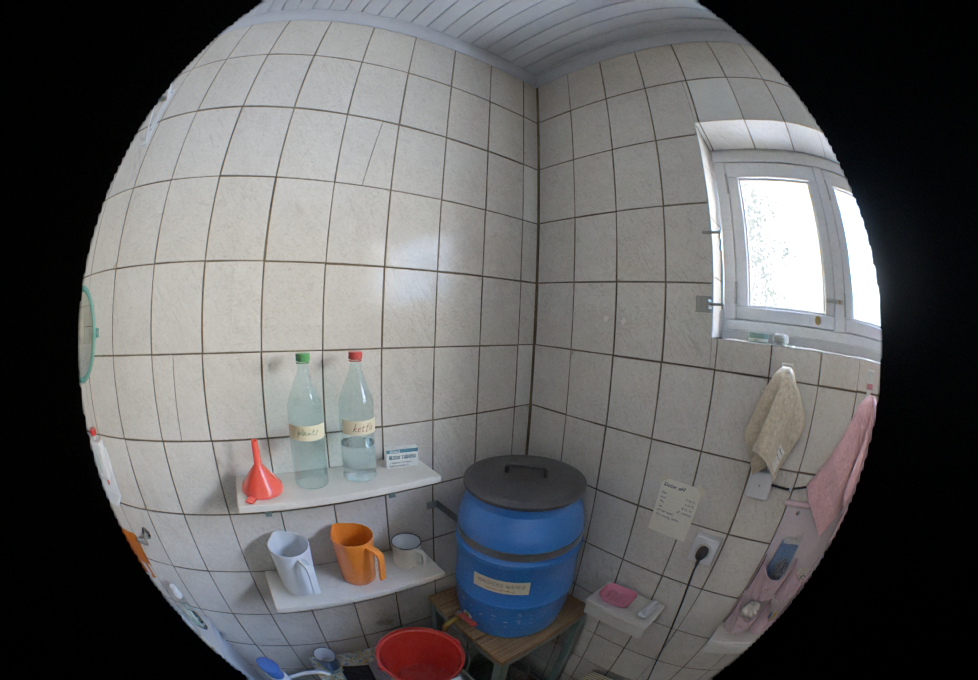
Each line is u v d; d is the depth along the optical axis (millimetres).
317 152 730
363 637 898
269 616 686
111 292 409
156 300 524
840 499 298
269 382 731
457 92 943
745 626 403
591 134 977
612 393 980
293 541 737
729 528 643
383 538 943
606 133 931
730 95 552
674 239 804
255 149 627
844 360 407
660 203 824
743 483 635
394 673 761
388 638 801
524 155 1134
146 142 364
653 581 803
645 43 707
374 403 905
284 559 628
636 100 818
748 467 630
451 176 973
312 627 779
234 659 418
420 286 955
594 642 933
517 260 1155
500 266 1115
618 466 955
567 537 809
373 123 805
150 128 349
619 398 961
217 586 587
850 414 371
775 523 524
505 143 1080
